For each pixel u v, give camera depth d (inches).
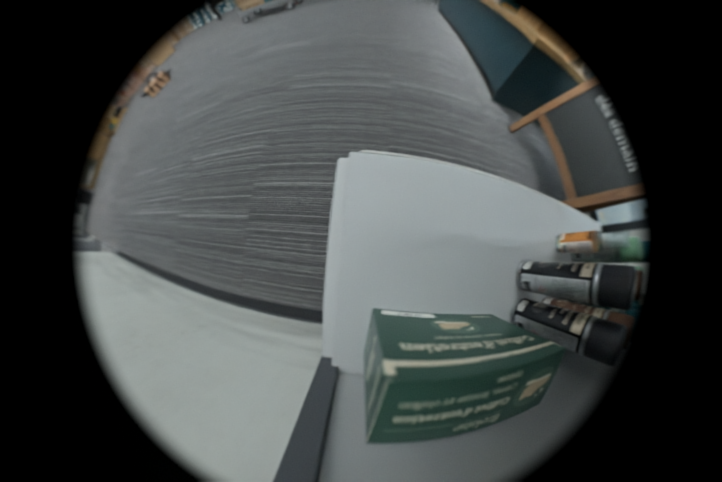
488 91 22.41
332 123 21.46
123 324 4.40
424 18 24.88
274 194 20.85
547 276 5.54
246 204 20.78
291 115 21.59
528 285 6.87
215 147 21.39
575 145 10.76
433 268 7.94
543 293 5.88
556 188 21.28
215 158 21.26
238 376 6.53
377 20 24.20
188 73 23.84
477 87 22.40
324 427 3.69
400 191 8.13
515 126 20.15
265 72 22.49
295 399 6.16
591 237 4.81
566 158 13.00
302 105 21.71
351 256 7.96
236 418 3.81
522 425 2.51
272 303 19.65
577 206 12.90
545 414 2.36
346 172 8.91
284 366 8.75
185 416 2.49
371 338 6.15
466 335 5.14
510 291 7.86
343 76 22.14
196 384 4.52
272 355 9.62
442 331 5.56
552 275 5.24
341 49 22.82
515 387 2.70
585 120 7.46
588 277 3.18
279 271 20.32
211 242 20.48
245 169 21.08
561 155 13.61
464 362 3.40
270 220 20.66
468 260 7.96
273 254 20.43
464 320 6.81
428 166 8.22
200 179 21.06
